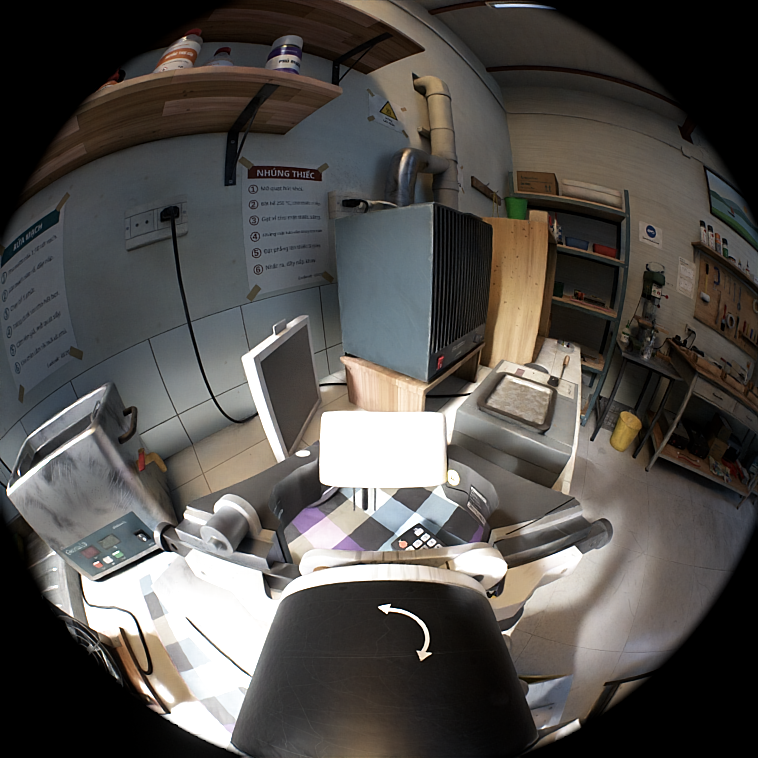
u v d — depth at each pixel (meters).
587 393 1.462
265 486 0.093
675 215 0.516
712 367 0.440
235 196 0.331
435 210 0.270
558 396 0.377
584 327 1.569
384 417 0.123
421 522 0.291
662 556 0.374
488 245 0.435
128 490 0.156
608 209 0.827
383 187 0.586
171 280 0.305
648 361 0.893
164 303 0.308
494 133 1.000
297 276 0.506
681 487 0.644
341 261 0.409
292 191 0.411
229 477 0.349
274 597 0.169
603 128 0.570
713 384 0.435
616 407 1.456
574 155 0.945
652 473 0.894
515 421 0.315
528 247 0.474
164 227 0.238
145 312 0.282
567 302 1.325
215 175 0.278
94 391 0.186
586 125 0.670
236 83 0.109
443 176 0.637
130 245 0.202
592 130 0.664
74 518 0.075
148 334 0.298
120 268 0.215
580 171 0.998
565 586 0.572
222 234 0.347
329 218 0.505
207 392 0.422
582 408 1.523
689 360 0.626
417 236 0.297
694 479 0.602
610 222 1.042
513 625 0.131
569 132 0.832
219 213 0.324
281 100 0.193
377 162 0.533
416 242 0.302
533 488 0.084
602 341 1.479
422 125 0.579
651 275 0.818
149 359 0.309
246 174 0.321
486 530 0.069
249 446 0.421
